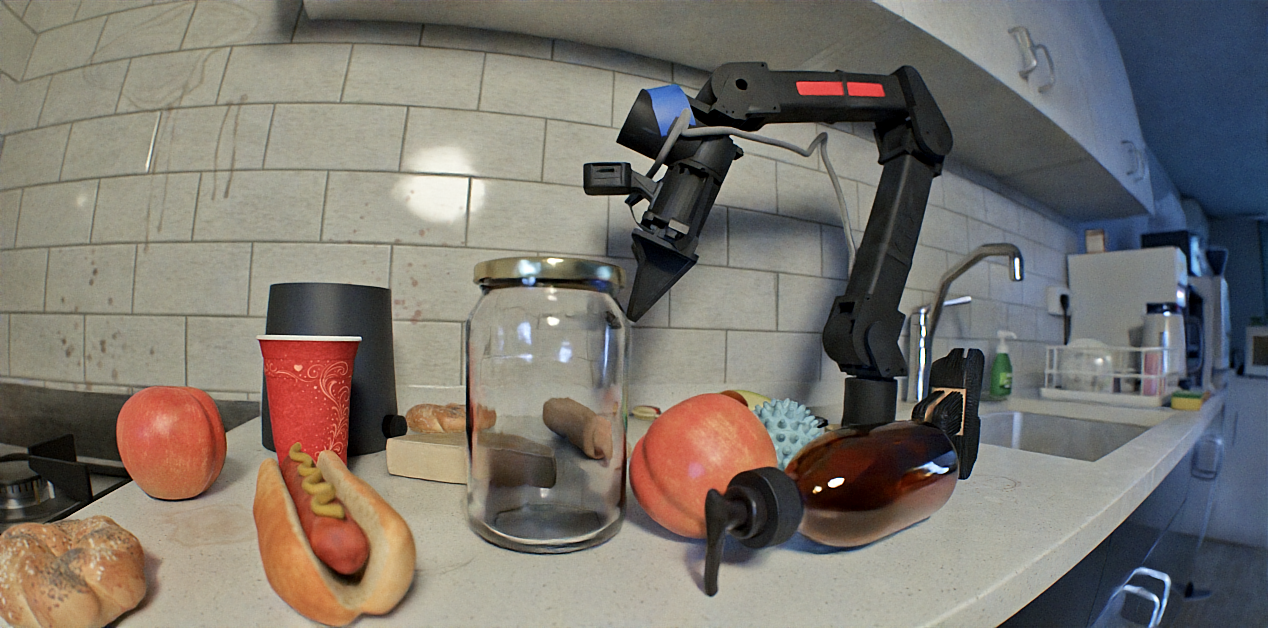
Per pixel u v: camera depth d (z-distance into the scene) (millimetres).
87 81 399
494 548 253
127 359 468
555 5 605
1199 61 1094
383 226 616
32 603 67
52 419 400
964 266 800
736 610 196
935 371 362
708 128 457
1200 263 1384
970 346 1071
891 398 512
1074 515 254
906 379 968
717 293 802
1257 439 1177
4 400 349
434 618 175
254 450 385
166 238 492
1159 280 990
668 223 458
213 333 526
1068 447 803
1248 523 1140
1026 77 691
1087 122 823
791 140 859
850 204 912
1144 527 386
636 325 751
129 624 106
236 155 529
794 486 216
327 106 577
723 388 801
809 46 682
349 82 586
